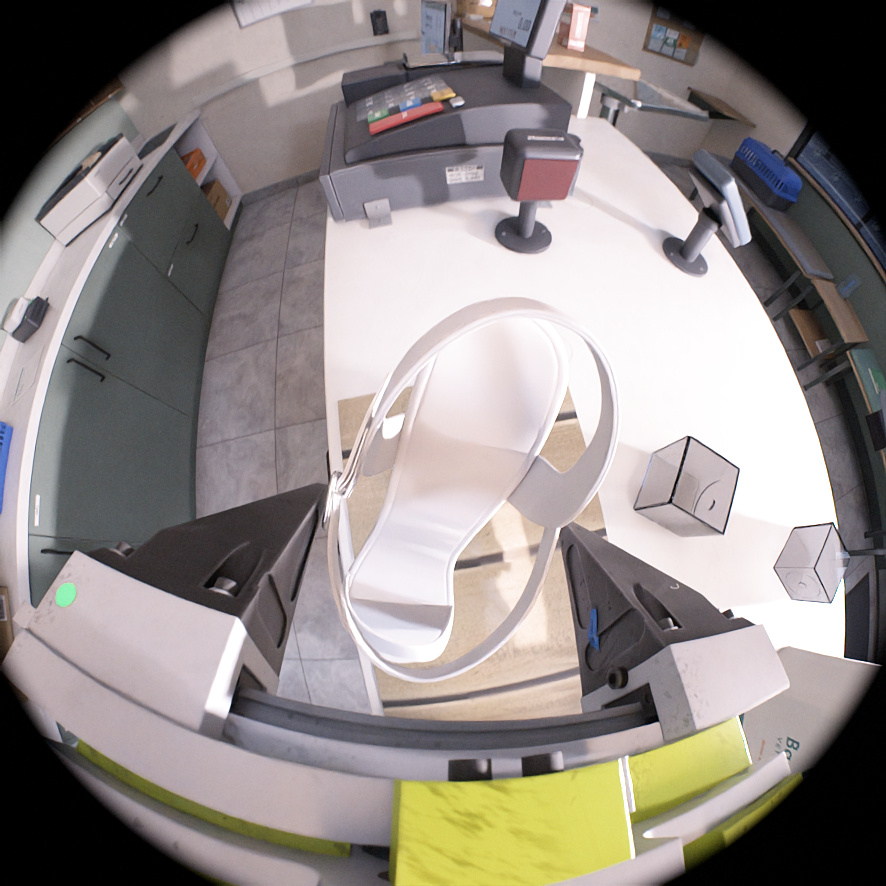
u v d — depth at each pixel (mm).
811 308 1256
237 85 1017
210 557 58
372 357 405
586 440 362
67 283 632
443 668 96
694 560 315
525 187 324
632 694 58
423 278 435
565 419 369
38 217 529
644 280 420
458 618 320
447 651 311
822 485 315
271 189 1889
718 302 407
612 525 335
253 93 1131
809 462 327
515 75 320
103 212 728
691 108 685
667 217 464
